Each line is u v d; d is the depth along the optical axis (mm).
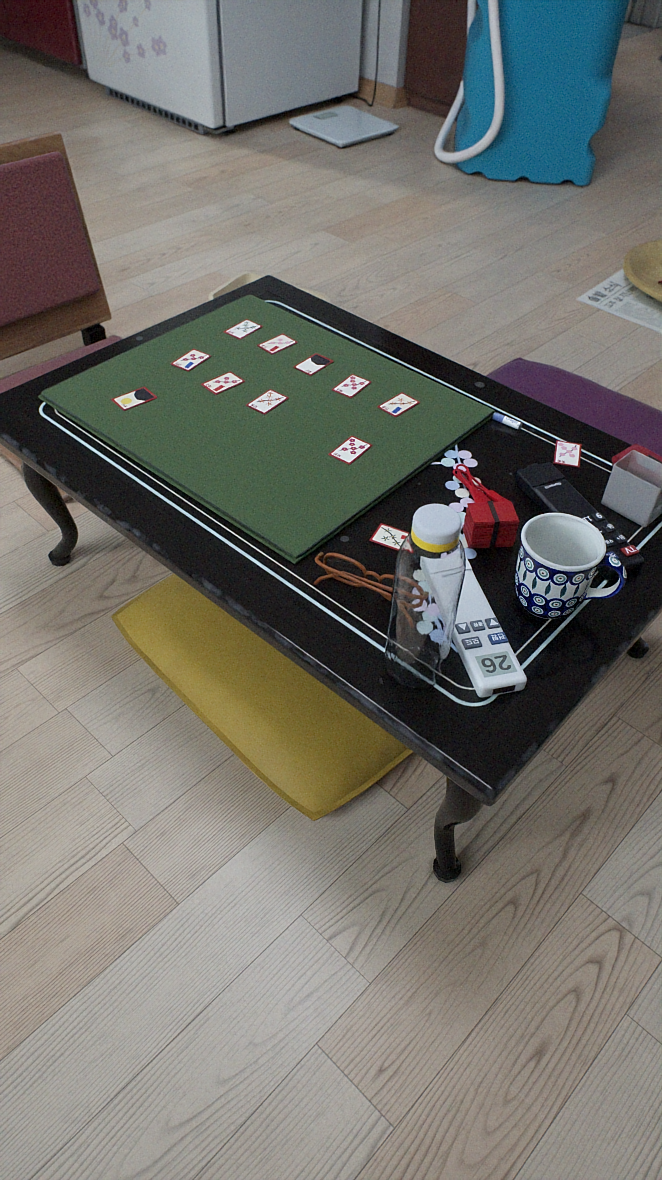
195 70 2687
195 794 1109
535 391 1721
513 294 2127
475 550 1017
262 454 1118
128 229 2307
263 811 1095
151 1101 862
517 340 1967
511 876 1046
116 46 2893
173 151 2730
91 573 1385
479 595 936
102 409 1176
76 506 1499
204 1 2522
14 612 1319
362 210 2458
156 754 1149
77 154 2680
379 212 2452
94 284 1752
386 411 1197
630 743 1191
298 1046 903
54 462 1104
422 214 2454
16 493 1518
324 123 2898
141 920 991
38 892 1009
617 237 2393
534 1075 892
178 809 1093
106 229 2302
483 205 2518
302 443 1138
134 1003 927
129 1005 925
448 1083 884
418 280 2161
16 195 1581
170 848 1055
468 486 1089
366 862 1052
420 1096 875
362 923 998
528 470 1098
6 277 1625
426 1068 893
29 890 1011
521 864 1058
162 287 2082
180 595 1288
